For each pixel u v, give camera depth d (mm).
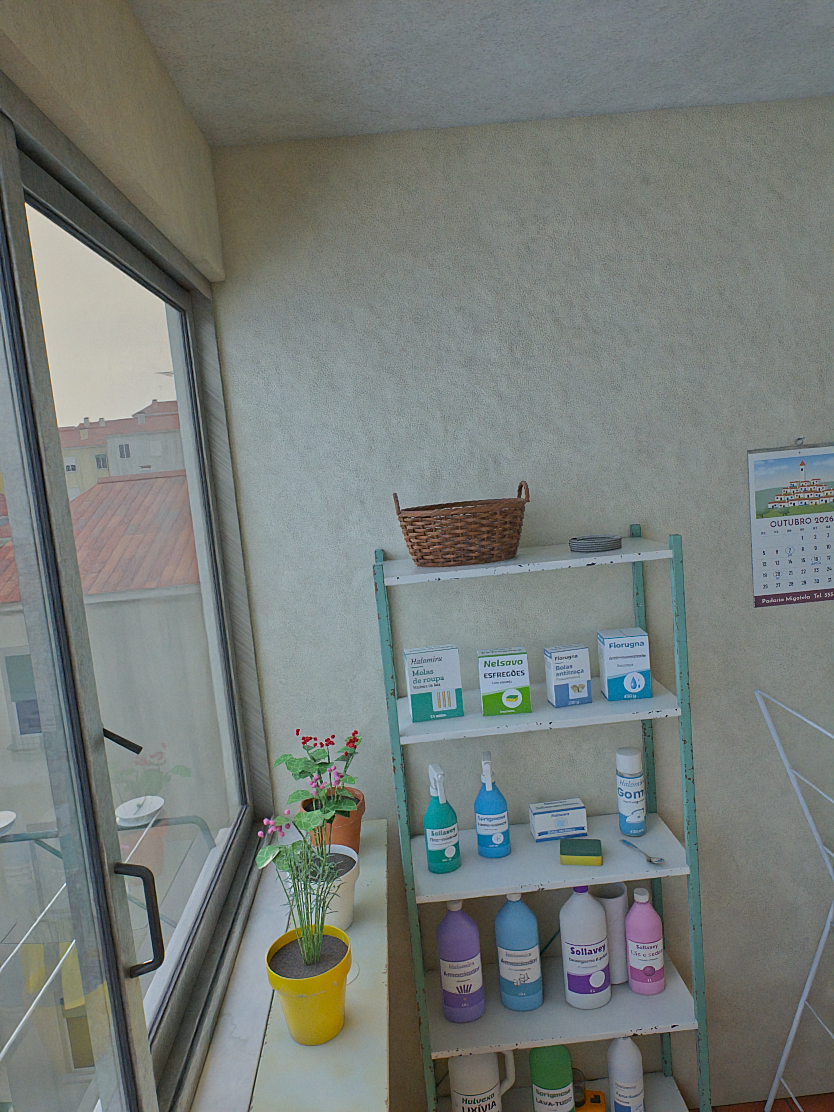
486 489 1846
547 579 1878
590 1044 2027
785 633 1916
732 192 1787
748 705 1934
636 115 1759
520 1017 1785
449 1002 1783
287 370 1797
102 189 1085
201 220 1564
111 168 1083
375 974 1319
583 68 1530
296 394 1804
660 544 1683
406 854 1647
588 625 1895
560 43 1426
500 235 1779
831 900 2005
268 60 1389
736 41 1480
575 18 1347
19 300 819
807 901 2003
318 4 1235
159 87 1325
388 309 1789
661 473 1858
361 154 1747
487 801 1774
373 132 1735
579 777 1940
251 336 1785
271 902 1570
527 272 1791
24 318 822
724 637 1911
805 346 1835
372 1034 1182
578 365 1820
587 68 1532
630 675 1707
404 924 1969
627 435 1844
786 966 2022
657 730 1933
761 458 1858
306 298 1779
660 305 1811
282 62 1401
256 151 1738
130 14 1189
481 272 1787
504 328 1804
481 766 1927
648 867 1690
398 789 1629
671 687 1921
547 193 1772
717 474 1863
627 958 1835
